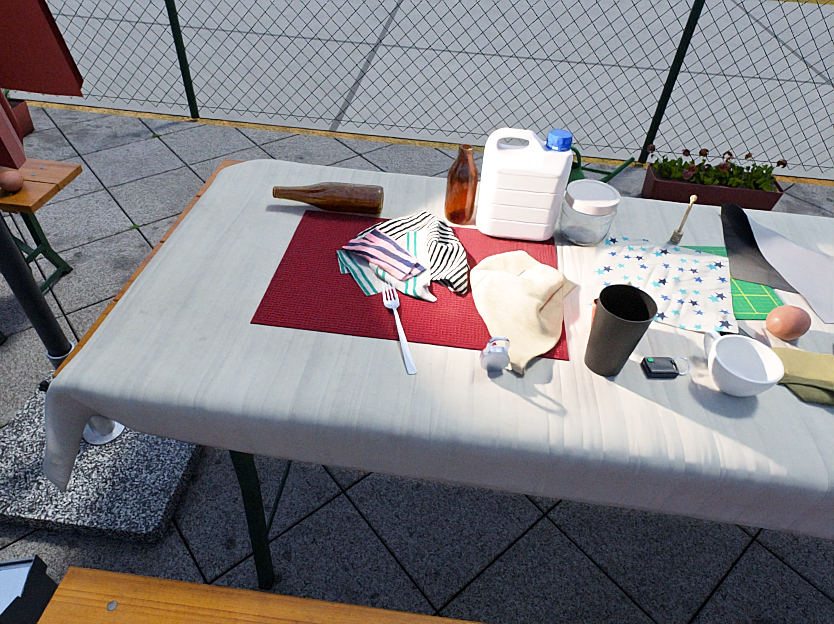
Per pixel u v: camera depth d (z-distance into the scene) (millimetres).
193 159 2879
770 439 792
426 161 2986
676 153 3020
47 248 2037
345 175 1291
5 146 825
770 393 866
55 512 1393
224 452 1616
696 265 1099
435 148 3114
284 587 1349
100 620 853
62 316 1993
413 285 1008
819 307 1021
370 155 3005
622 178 2948
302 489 1541
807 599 1390
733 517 827
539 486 837
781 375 814
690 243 1161
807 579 1430
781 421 822
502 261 1050
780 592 1399
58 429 845
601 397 839
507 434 780
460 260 1037
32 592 1098
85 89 3185
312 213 1173
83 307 2038
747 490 769
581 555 1443
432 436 783
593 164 3050
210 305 953
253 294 979
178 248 1058
